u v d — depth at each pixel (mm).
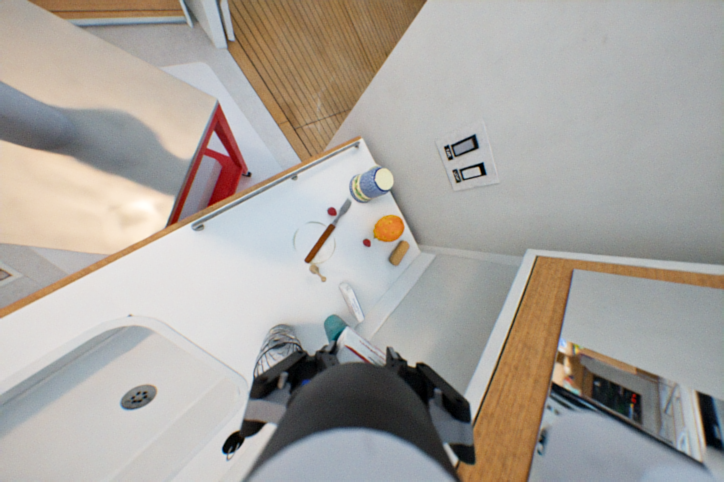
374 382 61
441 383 111
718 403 102
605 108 195
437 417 89
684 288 148
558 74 204
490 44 229
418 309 434
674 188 193
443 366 302
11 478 255
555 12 181
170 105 374
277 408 87
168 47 818
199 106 401
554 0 177
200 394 383
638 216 226
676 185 191
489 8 211
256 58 1024
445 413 92
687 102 160
